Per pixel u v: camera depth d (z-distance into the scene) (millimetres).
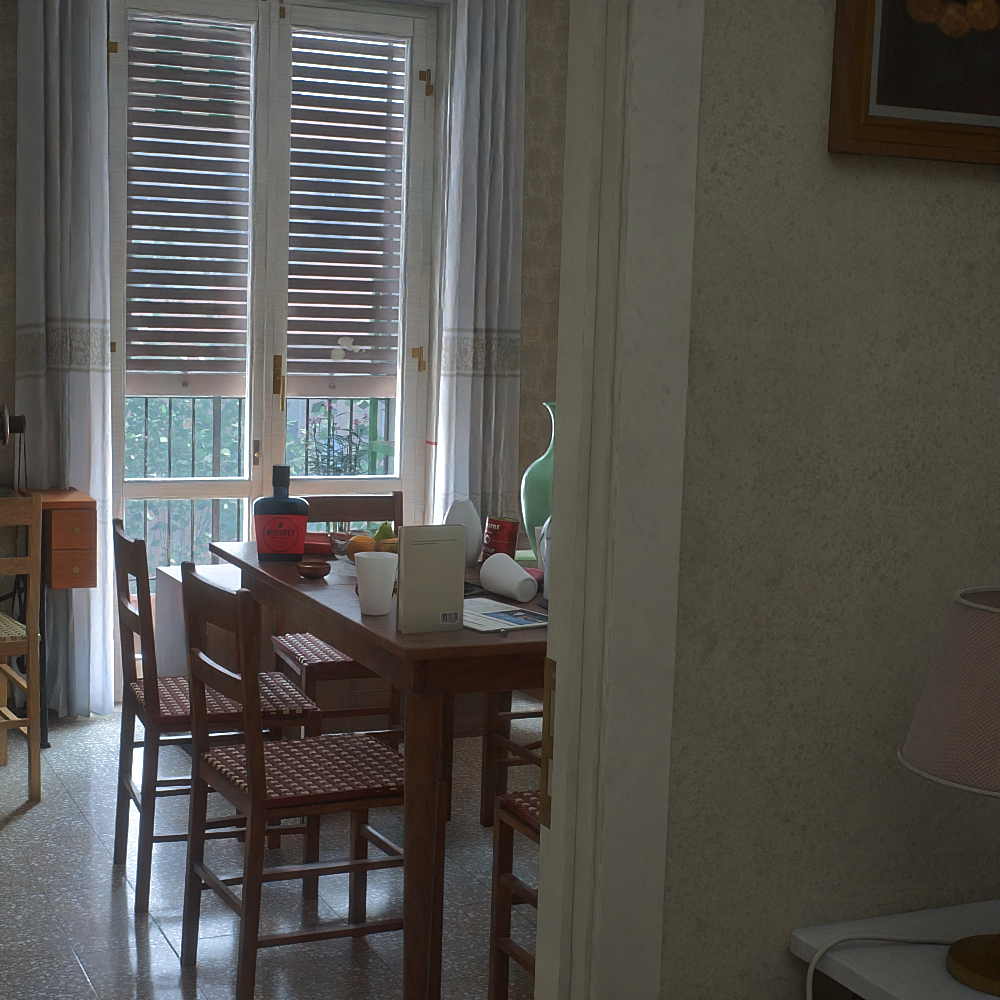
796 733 1598
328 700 5296
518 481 6258
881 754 1643
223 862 4231
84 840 4367
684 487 1515
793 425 1555
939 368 1616
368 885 4099
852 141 1523
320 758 3511
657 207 1457
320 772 3400
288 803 3232
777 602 1571
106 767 5045
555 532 1569
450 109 5974
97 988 3440
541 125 6126
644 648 1504
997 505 1665
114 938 3710
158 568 5483
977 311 1627
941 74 1568
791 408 1552
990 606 1558
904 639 1637
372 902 3984
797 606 1581
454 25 5943
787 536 1567
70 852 4270
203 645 5097
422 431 6165
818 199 1537
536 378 6238
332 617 3487
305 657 4486
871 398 1588
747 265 1515
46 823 4496
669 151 1455
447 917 3902
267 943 3259
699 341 1504
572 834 1540
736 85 1488
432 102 6030
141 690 4062
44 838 4372
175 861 4227
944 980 1503
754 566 1556
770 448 1548
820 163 1534
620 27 1438
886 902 1667
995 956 1502
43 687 5235
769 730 1585
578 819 1537
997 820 1714
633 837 1523
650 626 1504
